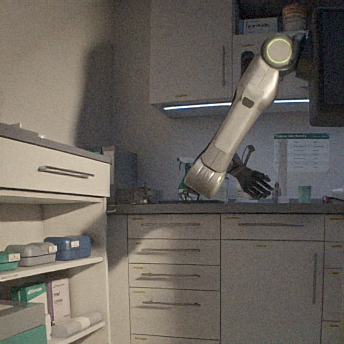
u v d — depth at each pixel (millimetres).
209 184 1213
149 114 2298
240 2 1917
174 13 1872
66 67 1851
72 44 1878
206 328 1759
